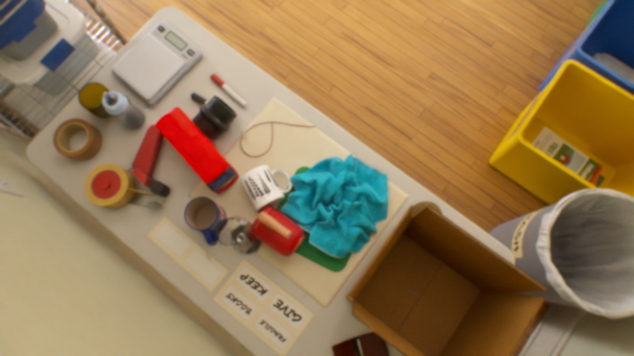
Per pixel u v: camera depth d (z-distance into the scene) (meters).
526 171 1.685
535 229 1.331
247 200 1.088
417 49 2.000
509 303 0.844
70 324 0.609
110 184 1.047
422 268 1.035
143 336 0.753
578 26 2.019
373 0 2.065
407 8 2.053
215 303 1.029
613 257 1.427
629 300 1.235
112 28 1.254
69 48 1.214
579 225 1.513
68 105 1.156
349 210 1.024
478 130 1.903
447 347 0.976
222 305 1.027
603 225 1.398
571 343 1.493
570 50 1.792
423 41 2.010
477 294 1.019
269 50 2.008
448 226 0.801
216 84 1.165
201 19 2.052
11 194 0.921
